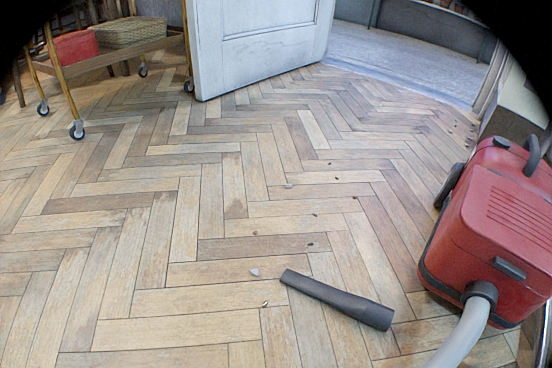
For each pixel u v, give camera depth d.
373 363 0.413
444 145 0.887
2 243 0.533
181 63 1.343
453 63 1.777
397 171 0.760
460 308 0.479
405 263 0.545
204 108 0.974
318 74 1.288
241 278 0.506
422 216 0.640
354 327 0.452
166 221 0.594
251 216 0.615
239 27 0.938
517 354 0.417
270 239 0.572
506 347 0.427
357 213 0.636
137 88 1.104
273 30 1.060
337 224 0.609
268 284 0.500
